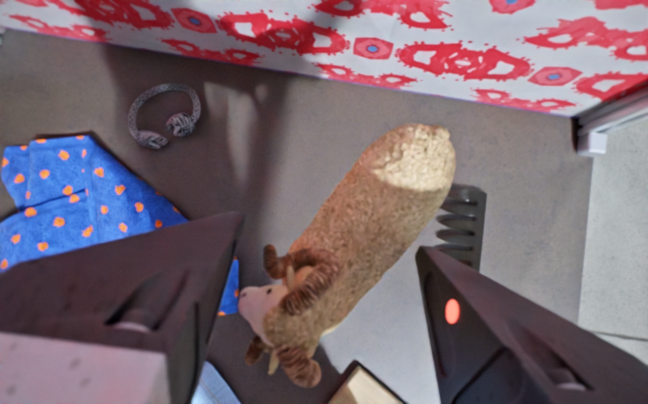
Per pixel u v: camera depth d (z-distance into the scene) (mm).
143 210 339
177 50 365
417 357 346
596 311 1235
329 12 264
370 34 283
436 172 108
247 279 354
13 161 362
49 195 349
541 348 70
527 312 82
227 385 341
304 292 90
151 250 73
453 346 84
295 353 91
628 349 1223
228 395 338
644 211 1269
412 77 340
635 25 227
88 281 58
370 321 350
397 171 106
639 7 212
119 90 374
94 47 378
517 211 360
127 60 377
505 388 65
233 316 351
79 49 378
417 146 108
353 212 108
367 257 108
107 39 367
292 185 363
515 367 64
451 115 370
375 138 368
